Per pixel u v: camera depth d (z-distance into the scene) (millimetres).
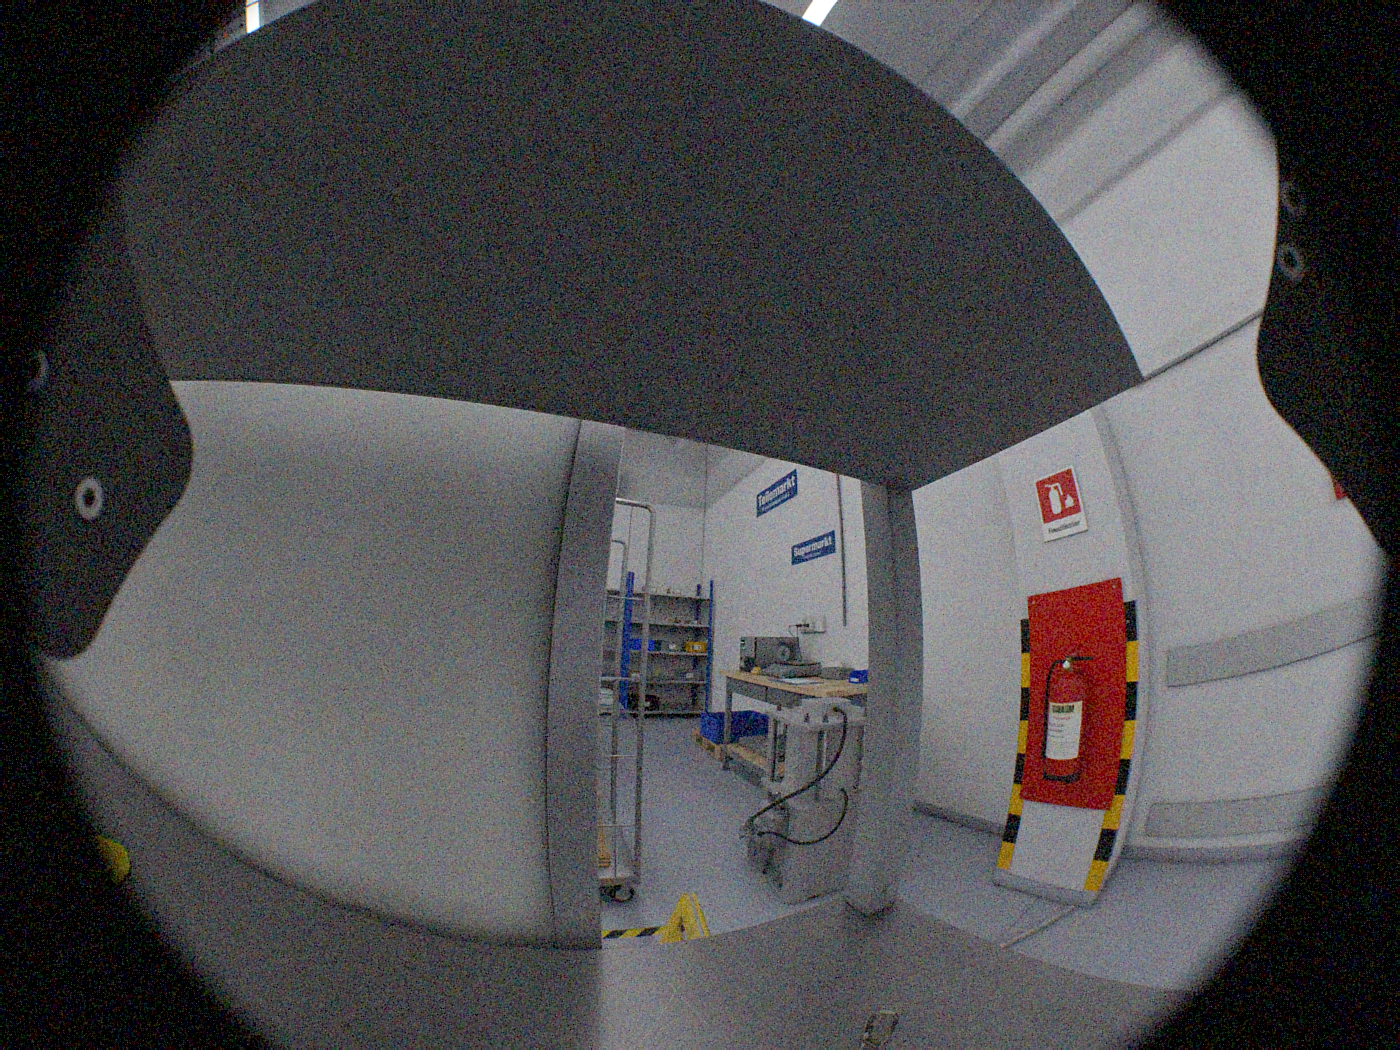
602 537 306
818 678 2510
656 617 5779
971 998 77
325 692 200
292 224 73
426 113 58
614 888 1067
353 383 197
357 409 267
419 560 264
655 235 125
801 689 2076
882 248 120
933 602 2136
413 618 250
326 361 169
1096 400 171
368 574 243
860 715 1437
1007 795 1275
